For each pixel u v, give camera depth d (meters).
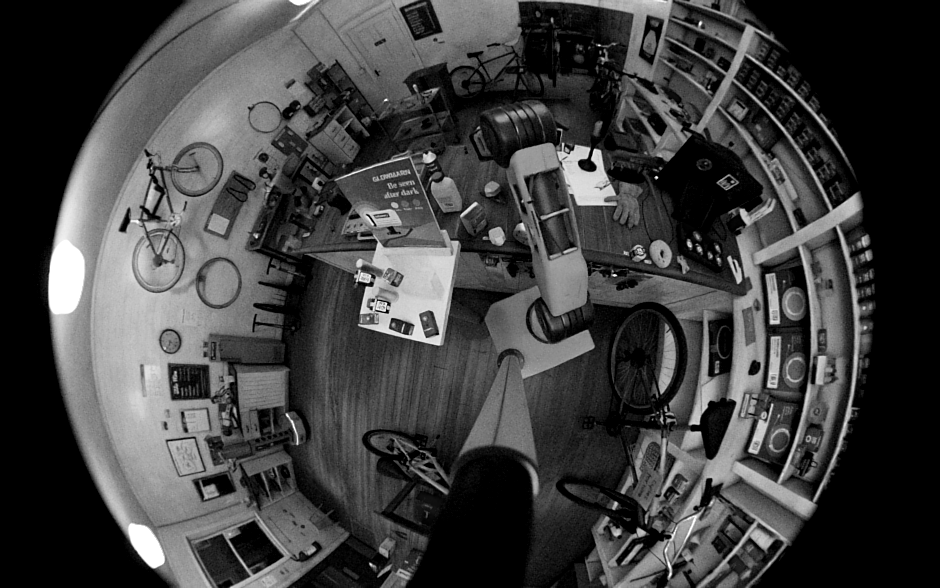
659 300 0.906
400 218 0.409
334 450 1.699
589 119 1.630
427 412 1.518
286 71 0.900
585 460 1.083
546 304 0.384
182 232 0.683
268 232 1.575
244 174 1.261
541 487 1.118
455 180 0.818
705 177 0.301
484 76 1.918
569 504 0.992
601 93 1.246
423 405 1.539
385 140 2.539
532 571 0.760
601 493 0.728
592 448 1.094
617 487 0.896
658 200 0.541
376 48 1.295
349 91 1.929
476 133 0.332
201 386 0.935
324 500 1.605
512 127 0.190
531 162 0.223
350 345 1.861
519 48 1.286
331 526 1.364
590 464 1.059
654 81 0.622
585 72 1.793
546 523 0.982
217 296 1.279
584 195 0.643
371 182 0.321
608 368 1.174
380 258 0.561
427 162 0.630
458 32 1.127
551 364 0.556
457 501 0.051
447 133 1.932
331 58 1.249
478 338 1.517
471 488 0.058
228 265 1.394
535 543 0.921
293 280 2.441
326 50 1.052
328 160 2.459
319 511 1.553
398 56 1.523
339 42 0.985
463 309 1.008
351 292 1.985
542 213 0.274
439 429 1.461
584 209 0.636
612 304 1.240
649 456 0.829
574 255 0.294
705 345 0.597
